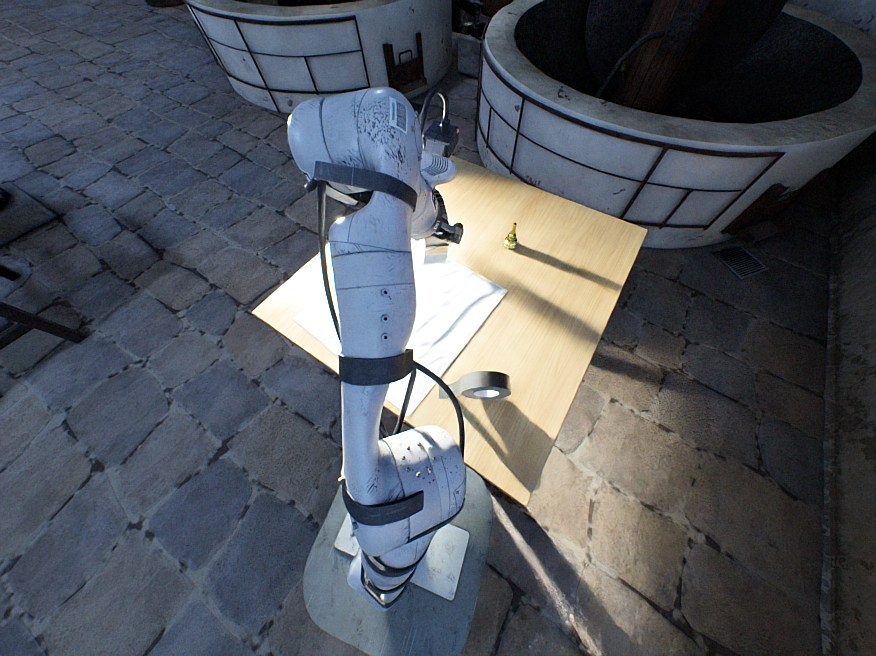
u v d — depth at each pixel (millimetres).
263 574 1007
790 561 1019
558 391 584
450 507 260
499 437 543
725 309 1516
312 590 759
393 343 236
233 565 1019
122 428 1243
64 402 1299
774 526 1067
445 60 2736
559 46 2262
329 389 1320
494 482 507
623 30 1929
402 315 238
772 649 916
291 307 684
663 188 1414
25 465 1178
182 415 1268
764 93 1945
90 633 941
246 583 996
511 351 627
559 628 941
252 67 2254
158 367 1374
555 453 1186
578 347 631
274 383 1334
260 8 1984
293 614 957
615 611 956
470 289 706
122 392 1318
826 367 1361
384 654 702
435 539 801
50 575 1012
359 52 2168
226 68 2455
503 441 539
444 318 667
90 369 1373
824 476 1143
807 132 1234
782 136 1224
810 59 1783
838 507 1071
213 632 940
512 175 1857
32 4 3729
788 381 1332
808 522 1073
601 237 789
